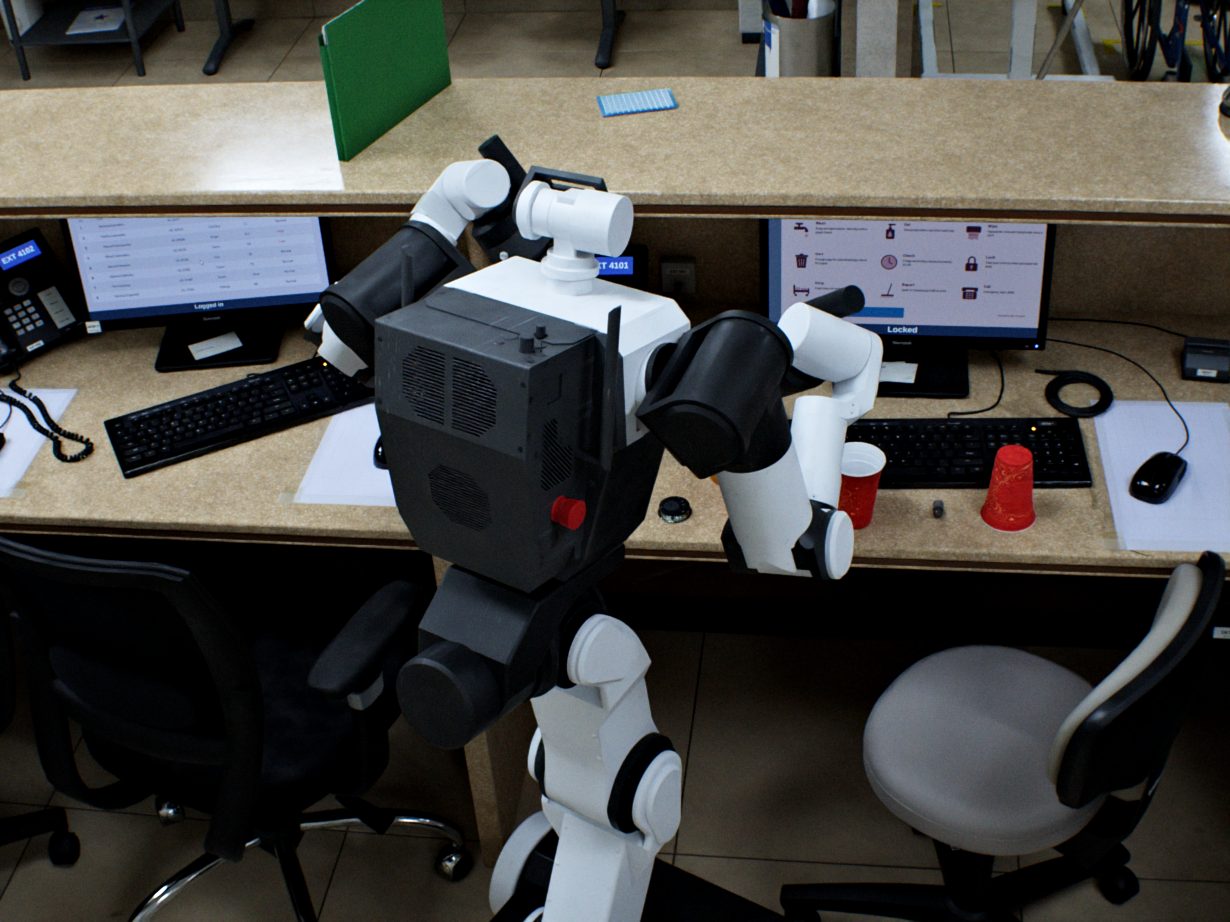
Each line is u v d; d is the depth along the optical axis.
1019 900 2.610
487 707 1.814
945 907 2.595
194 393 2.770
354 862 2.936
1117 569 2.283
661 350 1.720
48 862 2.979
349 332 1.873
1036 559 2.292
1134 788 2.932
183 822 3.039
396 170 2.487
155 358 2.871
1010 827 2.221
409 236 1.888
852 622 3.280
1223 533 2.286
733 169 2.408
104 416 2.735
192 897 2.894
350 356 2.054
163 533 2.511
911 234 2.507
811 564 1.814
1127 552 2.271
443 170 2.474
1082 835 2.300
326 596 3.451
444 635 1.850
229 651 2.194
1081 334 2.720
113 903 2.893
